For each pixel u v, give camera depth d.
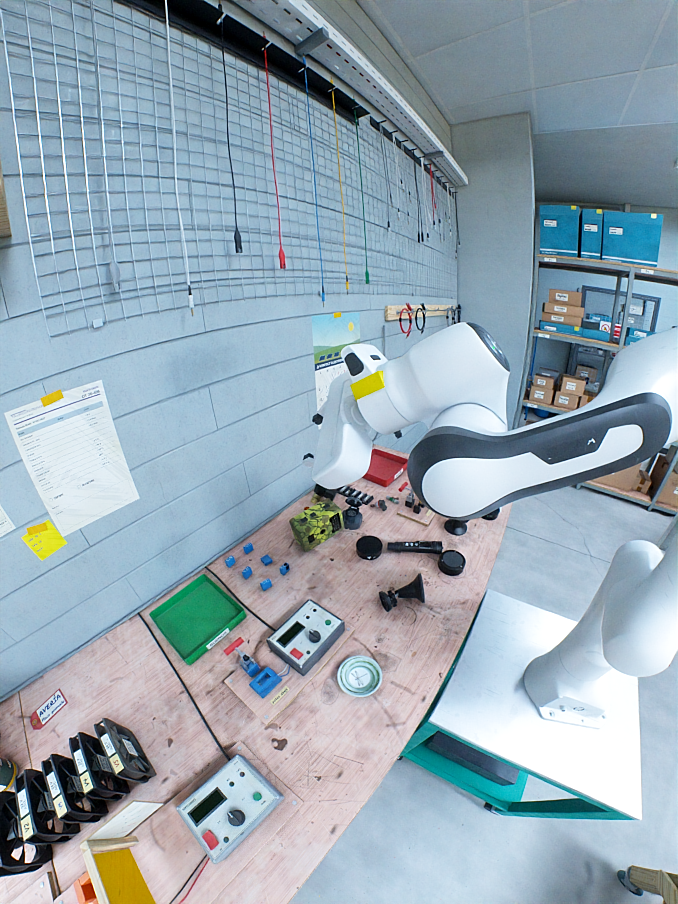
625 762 0.239
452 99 1.096
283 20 0.378
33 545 0.451
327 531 0.886
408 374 0.315
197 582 0.763
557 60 0.607
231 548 0.910
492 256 1.754
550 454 0.199
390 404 0.338
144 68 0.298
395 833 0.527
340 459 0.367
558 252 1.515
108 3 0.189
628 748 0.256
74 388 0.471
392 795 0.648
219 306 0.677
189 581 0.789
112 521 0.598
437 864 0.419
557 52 0.567
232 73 0.420
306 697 0.494
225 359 0.738
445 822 0.530
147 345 0.570
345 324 1.079
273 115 0.551
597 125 0.935
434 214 1.471
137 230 0.464
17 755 0.285
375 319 1.235
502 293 1.836
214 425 0.769
